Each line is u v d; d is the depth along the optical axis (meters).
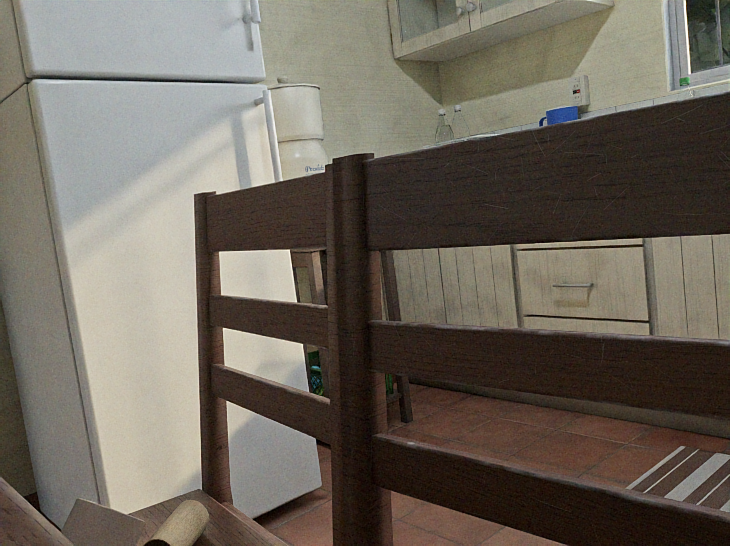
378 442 0.579
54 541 0.200
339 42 2.853
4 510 0.226
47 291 1.586
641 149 0.406
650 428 2.155
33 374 1.811
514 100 2.970
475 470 0.505
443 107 3.279
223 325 0.917
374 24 2.986
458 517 1.728
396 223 0.555
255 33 1.777
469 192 0.500
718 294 1.904
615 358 0.423
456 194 0.509
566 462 1.977
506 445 2.162
